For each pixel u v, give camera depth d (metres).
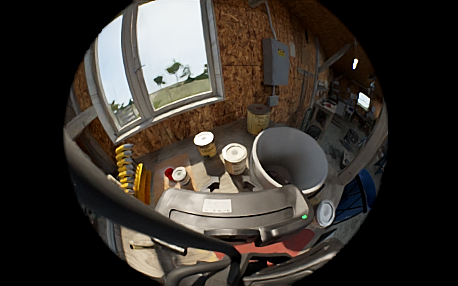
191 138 0.742
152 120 0.565
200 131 0.788
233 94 0.733
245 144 0.630
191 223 0.064
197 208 0.083
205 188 0.126
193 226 0.059
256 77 0.725
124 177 0.259
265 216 0.070
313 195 0.140
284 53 0.547
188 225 0.060
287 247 0.124
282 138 0.368
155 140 0.627
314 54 0.821
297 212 0.059
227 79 0.639
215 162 0.539
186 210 0.078
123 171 0.263
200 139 0.530
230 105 0.780
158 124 0.581
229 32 0.406
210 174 0.478
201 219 0.071
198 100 0.734
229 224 0.066
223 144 0.652
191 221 0.067
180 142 0.716
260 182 0.261
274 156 0.432
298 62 0.802
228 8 0.247
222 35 0.410
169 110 0.661
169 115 0.581
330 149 1.412
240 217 0.074
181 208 0.080
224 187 0.413
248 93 0.788
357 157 0.135
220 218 0.074
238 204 0.089
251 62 0.621
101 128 0.284
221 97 0.717
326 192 0.243
